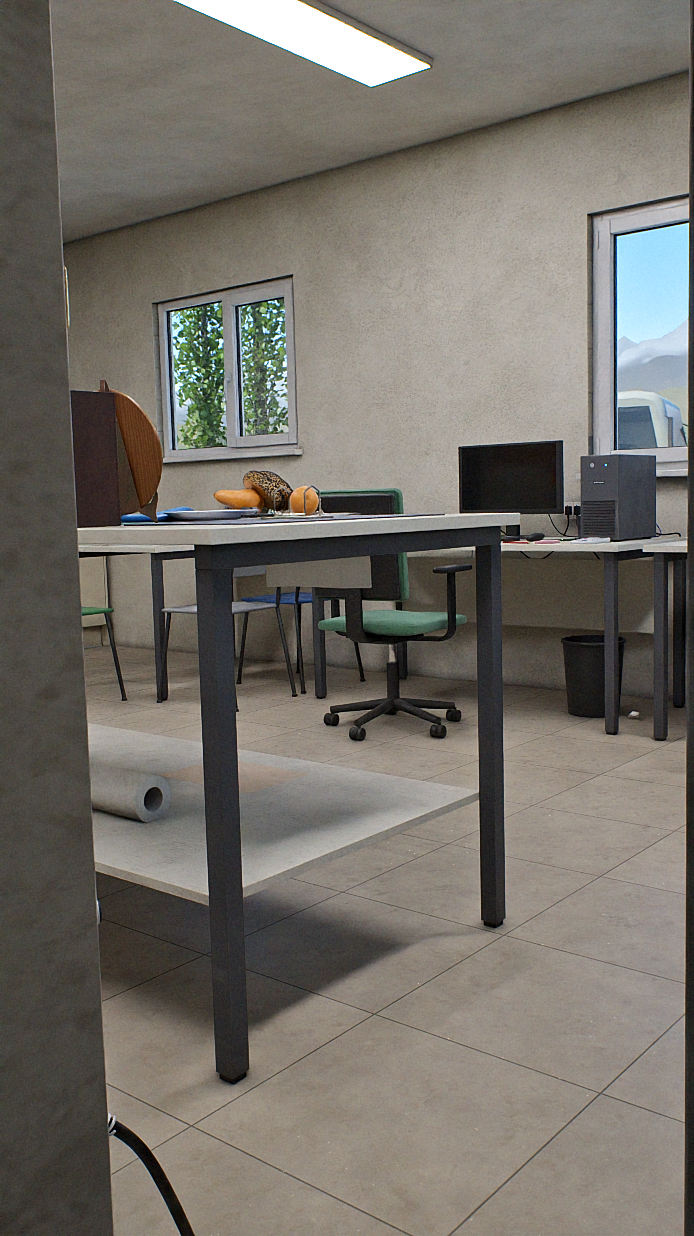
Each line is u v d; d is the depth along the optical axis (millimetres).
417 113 5062
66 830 326
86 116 4985
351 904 2556
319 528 1830
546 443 4890
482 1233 1403
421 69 4454
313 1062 1841
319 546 1878
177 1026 1981
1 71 299
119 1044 1921
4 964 313
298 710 4947
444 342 5536
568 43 4322
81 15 3960
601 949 2266
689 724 317
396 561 4125
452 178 5415
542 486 4923
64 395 319
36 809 318
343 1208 1459
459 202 5402
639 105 4782
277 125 5172
